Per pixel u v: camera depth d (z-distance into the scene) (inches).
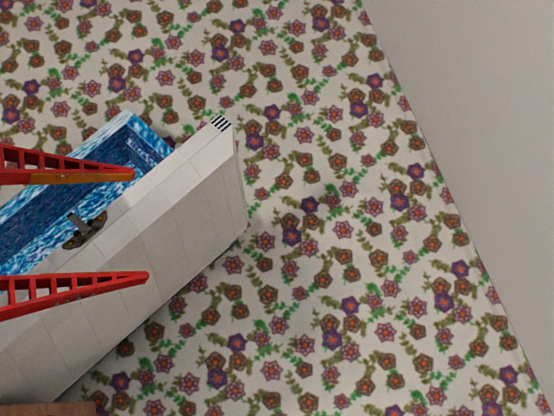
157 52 50.47
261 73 49.96
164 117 49.06
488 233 44.18
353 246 46.41
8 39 50.84
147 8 51.48
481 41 38.76
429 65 44.89
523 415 43.37
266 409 43.56
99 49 50.57
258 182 47.69
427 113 47.03
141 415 43.51
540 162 36.99
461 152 44.35
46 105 49.37
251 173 47.87
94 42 50.73
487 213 43.58
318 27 50.95
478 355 44.39
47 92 49.65
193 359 44.44
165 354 44.54
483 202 43.64
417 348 44.54
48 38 50.84
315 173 47.84
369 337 44.75
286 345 44.64
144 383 44.05
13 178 31.17
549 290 39.72
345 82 49.72
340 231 46.70
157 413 43.54
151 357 44.49
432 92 45.56
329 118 48.96
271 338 44.77
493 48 37.91
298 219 46.95
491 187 42.25
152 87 49.71
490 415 43.38
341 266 46.04
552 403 43.01
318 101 49.33
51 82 49.87
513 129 38.39
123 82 49.83
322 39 50.68
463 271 45.90
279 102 49.32
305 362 44.34
